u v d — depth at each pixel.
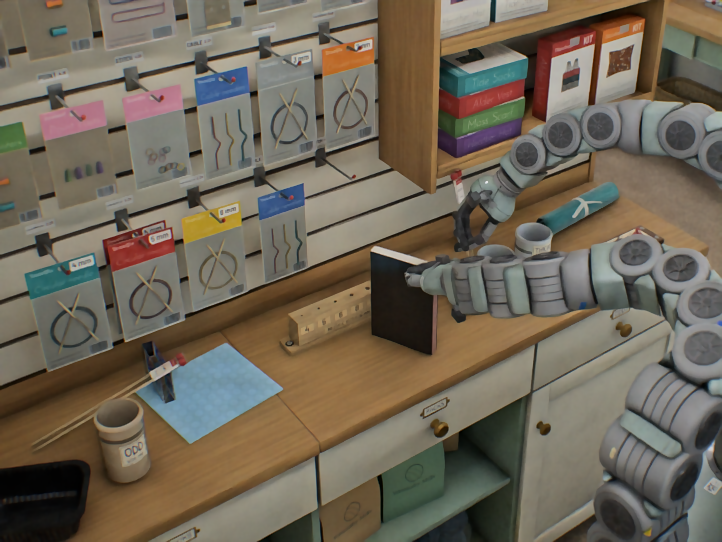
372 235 2.199
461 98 1.953
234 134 1.753
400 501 2.206
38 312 1.652
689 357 1.303
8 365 1.755
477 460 2.385
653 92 2.323
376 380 1.918
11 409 1.796
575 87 2.198
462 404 2.026
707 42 3.853
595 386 2.361
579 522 2.602
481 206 1.806
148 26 1.569
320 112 1.957
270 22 1.795
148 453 1.683
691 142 1.560
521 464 2.311
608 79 2.249
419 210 2.261
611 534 1.350
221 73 1.683
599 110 1.641
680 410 1.268
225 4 1.621
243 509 1.737
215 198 1.885
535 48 2.275
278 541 2.116
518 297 1.514
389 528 2.197
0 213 1.540
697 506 1.669
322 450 1.784
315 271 2.132
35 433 1.761
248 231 1.970
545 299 1.492
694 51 3.918
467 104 1.970
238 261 1.890
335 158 2.033
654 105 1.609
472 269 1.573
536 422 2.243
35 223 1.671
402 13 1.870
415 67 1.890
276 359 1.960
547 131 1.695
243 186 1.915
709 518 1.648
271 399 1.860
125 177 1.743
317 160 2.002
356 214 2.140
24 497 1.626
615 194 2.506
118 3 1.517
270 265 1.931
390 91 1.989
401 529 2.196
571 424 2.366
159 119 1.639
